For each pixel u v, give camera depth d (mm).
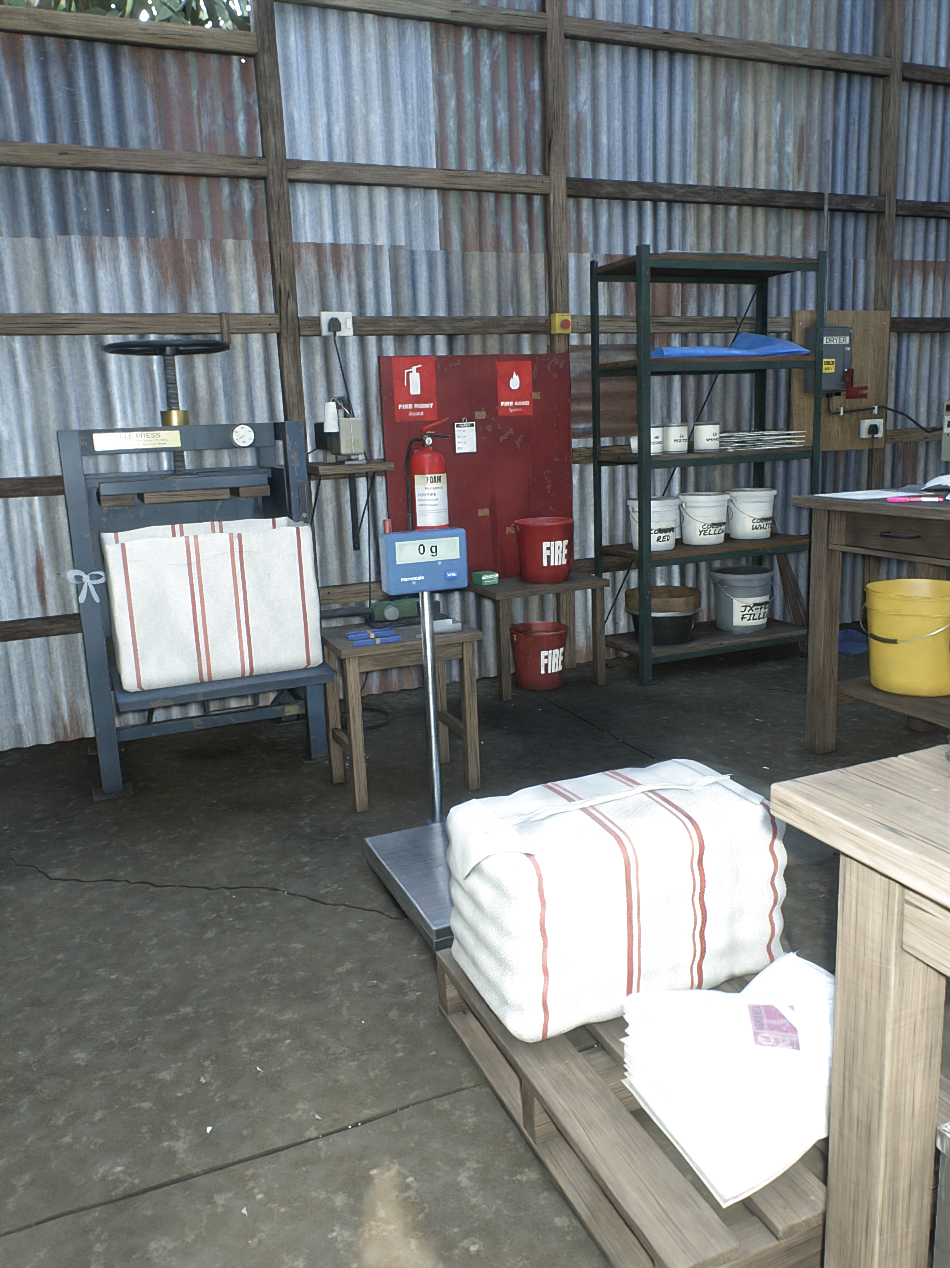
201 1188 1469
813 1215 1216
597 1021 1598
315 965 2063
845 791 874
